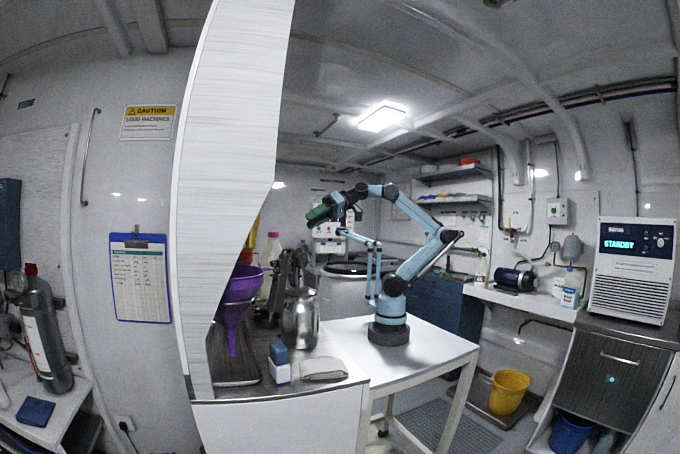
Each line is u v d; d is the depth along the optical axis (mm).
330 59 916
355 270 1762
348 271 1757
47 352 410
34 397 299
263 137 407
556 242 1245
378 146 2021
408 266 873
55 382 403
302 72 1021
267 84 403
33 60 359
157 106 711
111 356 658
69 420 340
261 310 771
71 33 382
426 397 1612
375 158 2595
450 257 2256
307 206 3174
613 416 413
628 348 474
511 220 1662
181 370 774
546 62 639
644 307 488
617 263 666
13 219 419
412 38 732
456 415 775
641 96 465
